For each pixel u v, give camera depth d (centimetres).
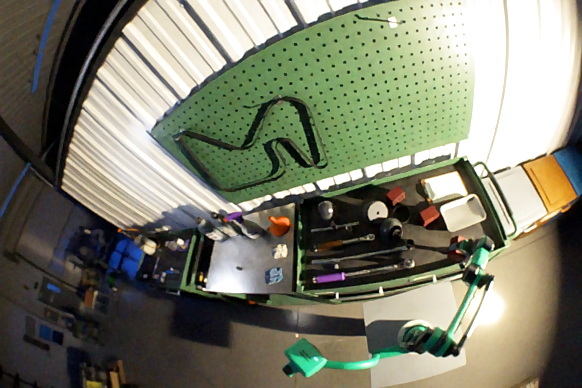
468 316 89.2
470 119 59.8
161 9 37.9
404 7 34.3
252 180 102.1
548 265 58.9
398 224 72.0
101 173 103.7
